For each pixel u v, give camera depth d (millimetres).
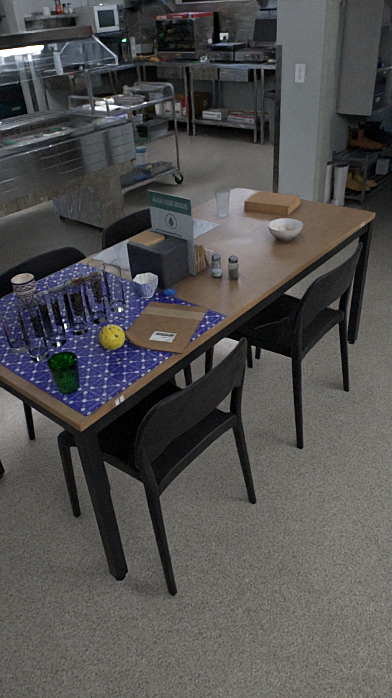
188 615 1656
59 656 1576
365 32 3925
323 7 3299
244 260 2098
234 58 6469
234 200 2705
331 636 1577
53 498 2080
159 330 1683
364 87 4113
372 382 2563
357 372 2636
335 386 2554
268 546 1844
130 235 2466
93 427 1391
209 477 2123
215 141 6889
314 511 1955
